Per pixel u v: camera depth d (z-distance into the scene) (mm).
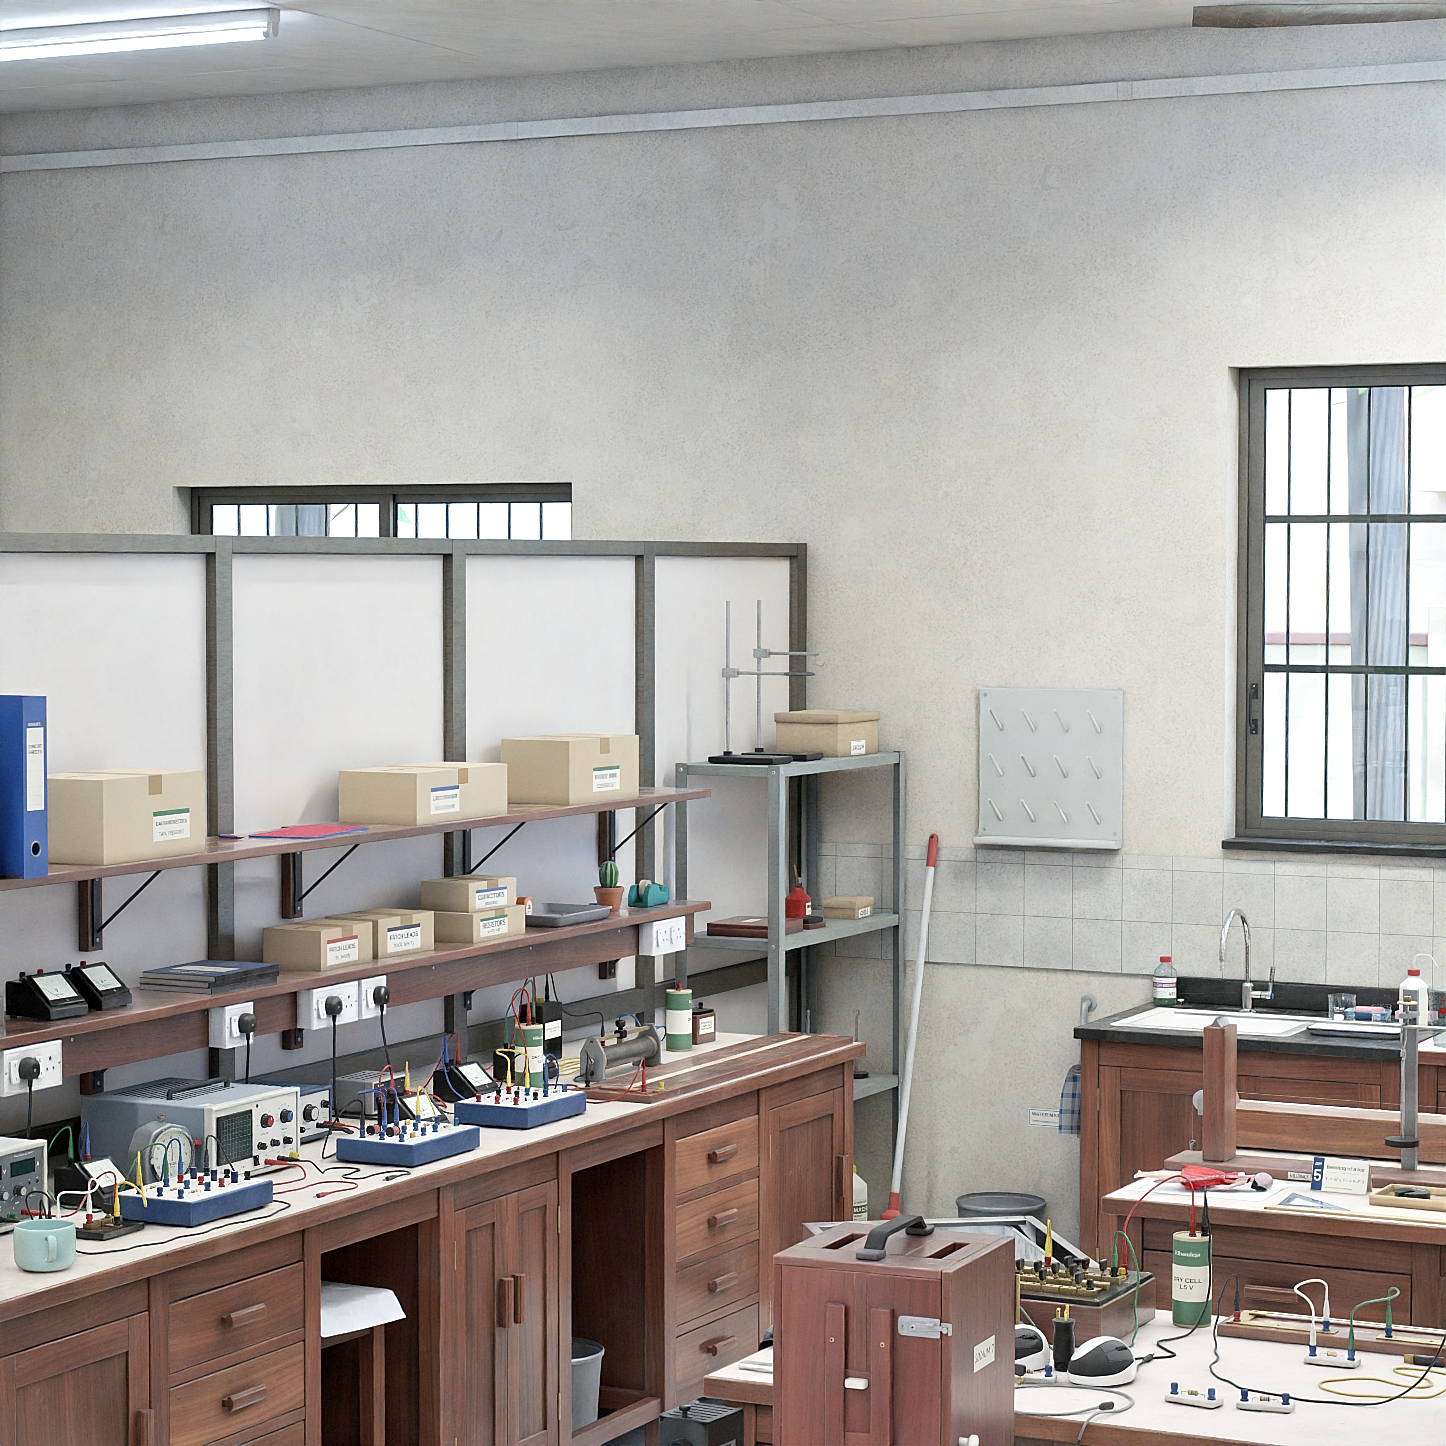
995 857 9911
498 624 8612
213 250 11070
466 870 8440
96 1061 6803
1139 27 9568
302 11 9297
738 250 10213
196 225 11097
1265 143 9463
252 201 10994
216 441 11096
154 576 7320
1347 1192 7053
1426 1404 5282
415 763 8171
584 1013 9003
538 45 9911
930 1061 10040
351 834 7542
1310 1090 8872
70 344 11346
